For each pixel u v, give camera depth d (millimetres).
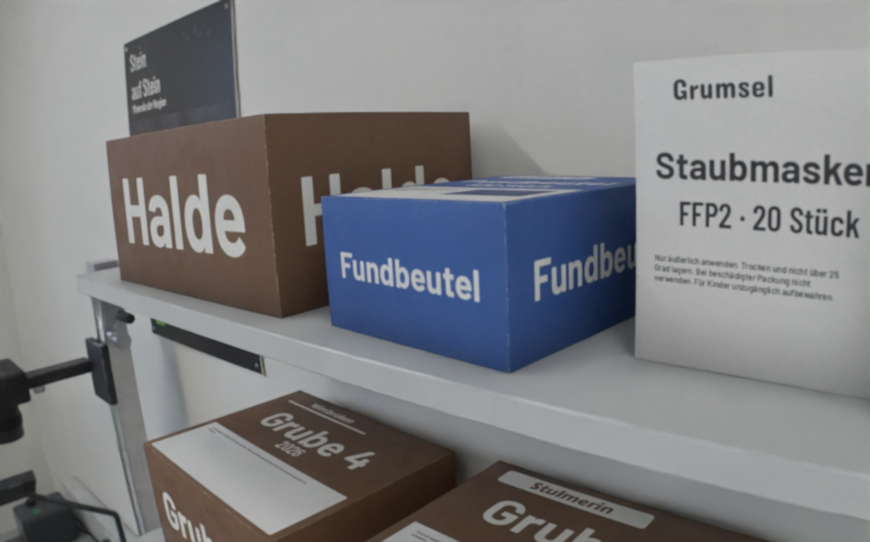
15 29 1707
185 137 526
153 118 1129
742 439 250
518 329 346
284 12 840
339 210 425
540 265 355
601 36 561
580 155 598
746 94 290
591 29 565
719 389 304
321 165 496
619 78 558
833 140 266
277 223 469
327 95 811
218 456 713
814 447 236
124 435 1191
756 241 300
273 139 459
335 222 431
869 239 263
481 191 413
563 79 594
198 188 525
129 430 1199
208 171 511
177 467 685
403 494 661
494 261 339
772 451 237
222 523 613
